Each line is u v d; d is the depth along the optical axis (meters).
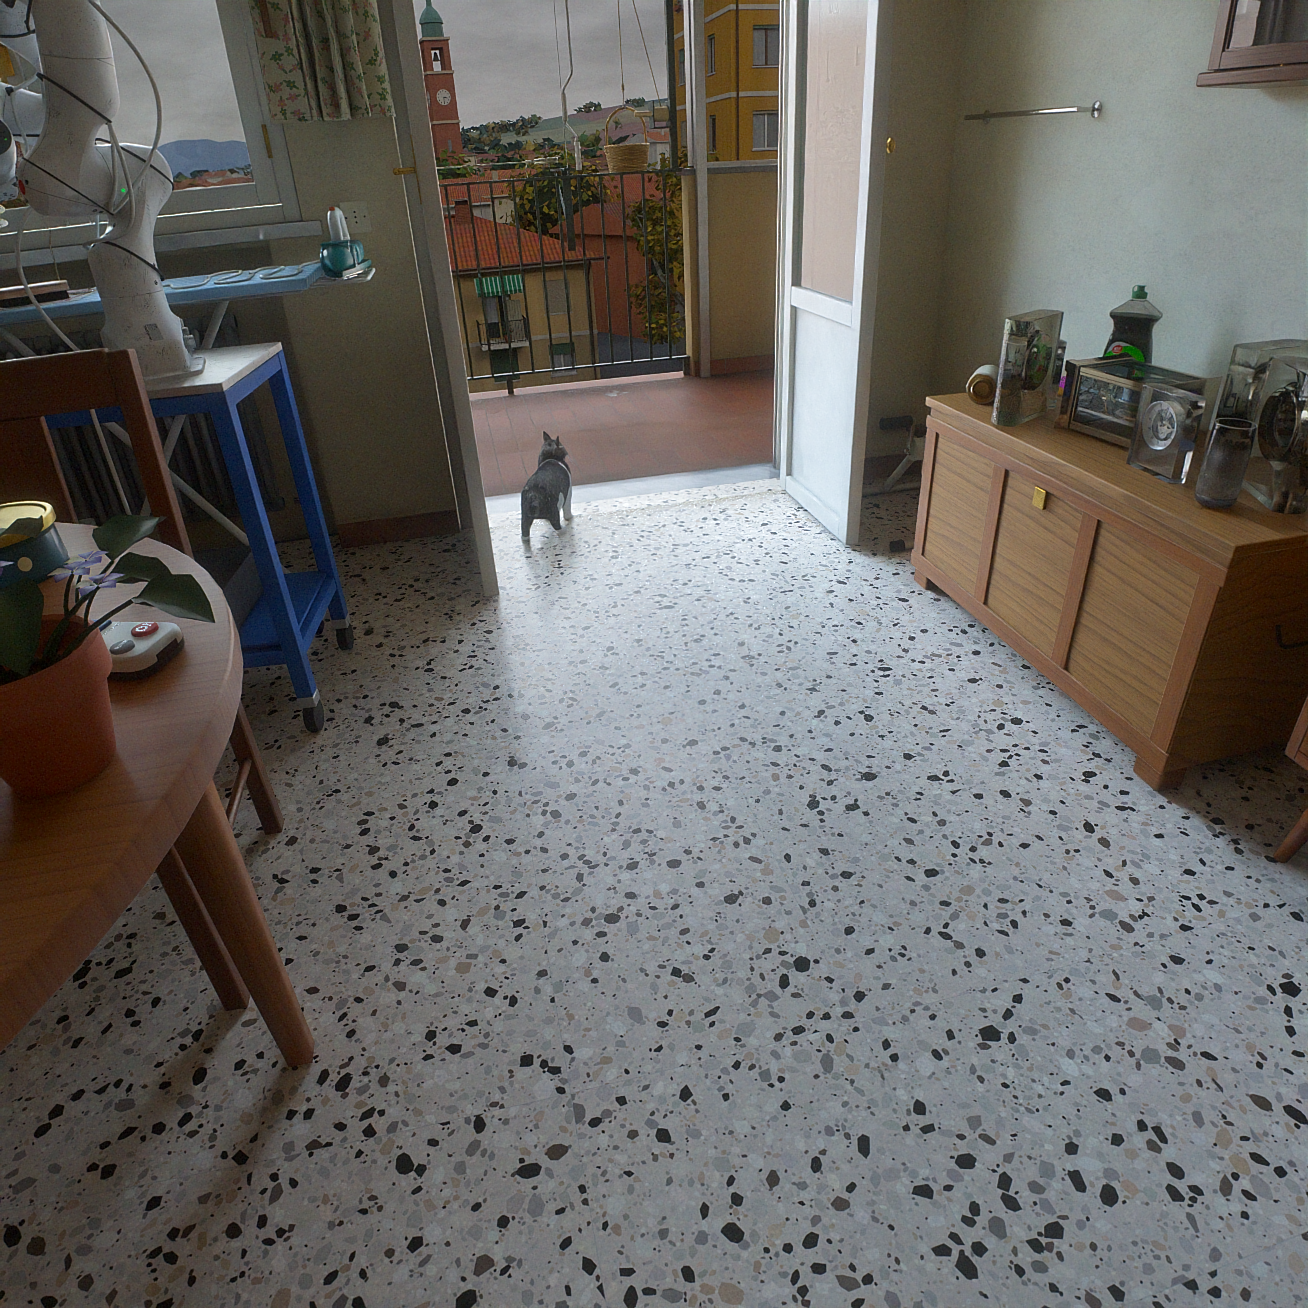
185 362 1.491
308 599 1.863
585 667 1.978
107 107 1.312
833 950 1.247
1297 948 1.191
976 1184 0.944
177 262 2.305
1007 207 2.309
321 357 2.392
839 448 2.451
